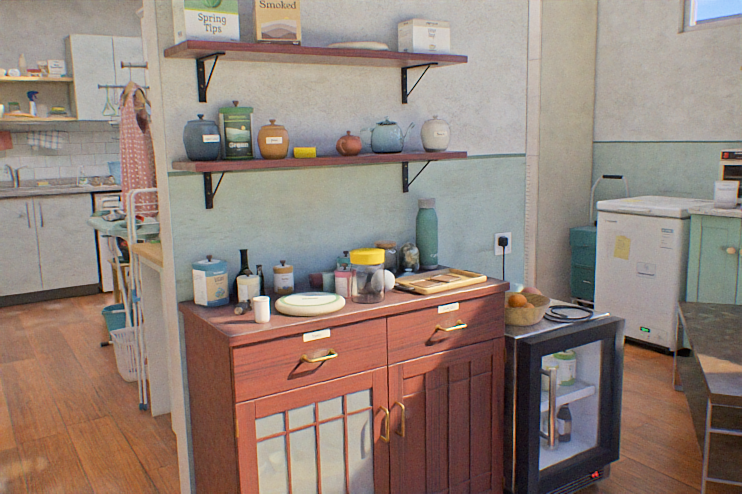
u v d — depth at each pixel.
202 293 1.796
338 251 2.138
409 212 2.274
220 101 1.859
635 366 3.535
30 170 5.563
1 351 4.038
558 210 4.527
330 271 2.131
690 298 3.510
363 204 2.167
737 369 2.263
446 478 2.003
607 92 4.485
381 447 1.839
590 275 4.351
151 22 1.761
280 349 1.624
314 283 1.964
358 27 2.070
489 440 2.085
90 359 3.853
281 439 1.667
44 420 3.026
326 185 2.082
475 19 2.321
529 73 4.323
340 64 2.020
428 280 2.010
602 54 4.485
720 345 2.514
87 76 5.442
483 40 2.354
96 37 5.440
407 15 2.164
